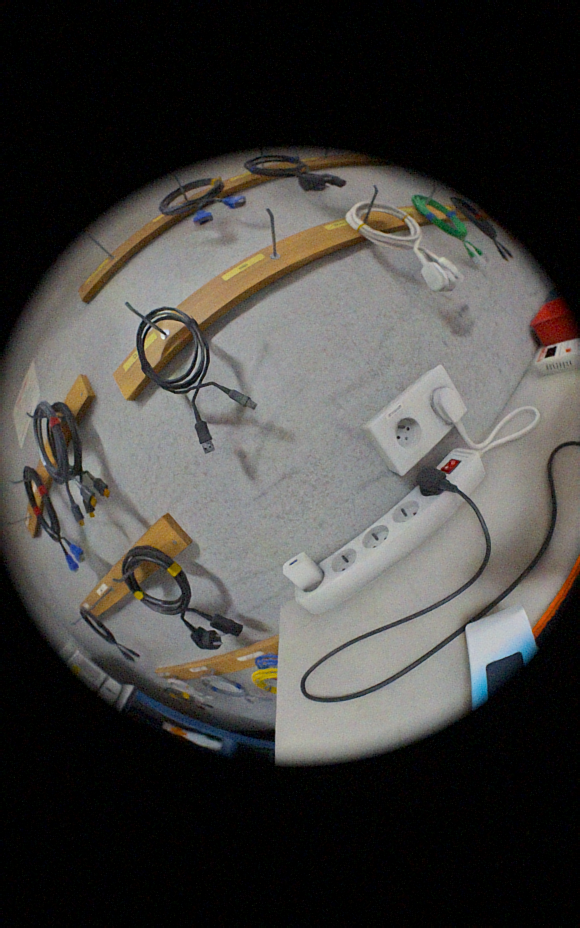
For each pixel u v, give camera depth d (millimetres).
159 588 297
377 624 164
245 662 302
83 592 303
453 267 184
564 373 150
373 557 219
